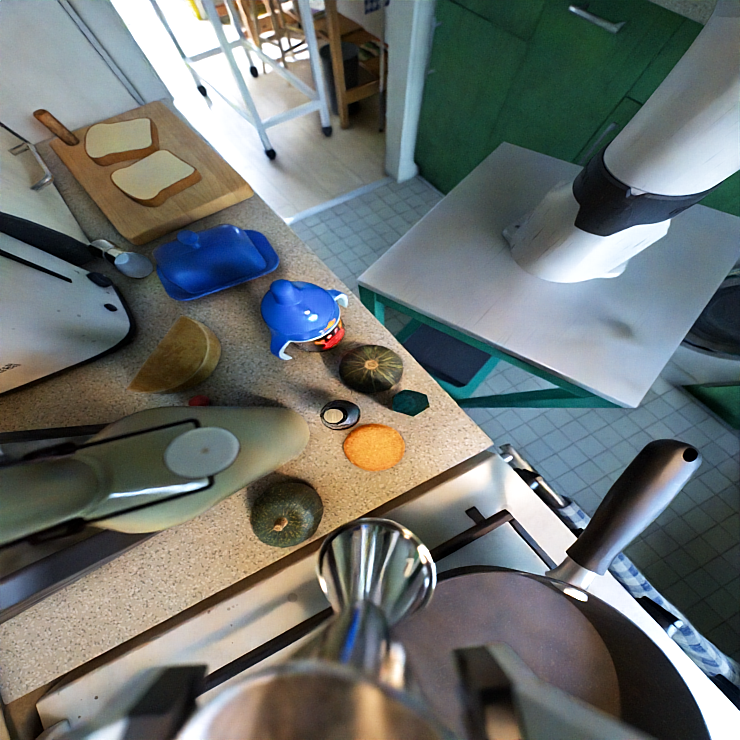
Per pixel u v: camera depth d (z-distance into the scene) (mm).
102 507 101
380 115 1581
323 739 64
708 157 194
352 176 1578
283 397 312
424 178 1529
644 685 188
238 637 254
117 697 53
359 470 286
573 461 1090
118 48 417
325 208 1517
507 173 419
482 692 54
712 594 948
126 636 252
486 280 367
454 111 1066
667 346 330
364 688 74
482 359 903
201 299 354
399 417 300
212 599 280
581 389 341
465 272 372
